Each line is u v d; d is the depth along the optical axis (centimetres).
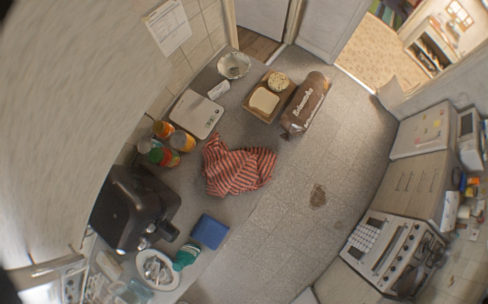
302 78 179.5
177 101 78.1
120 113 21.9
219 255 147.0
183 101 76.1
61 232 15.5
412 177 109.4
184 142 63.6
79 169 18.0
